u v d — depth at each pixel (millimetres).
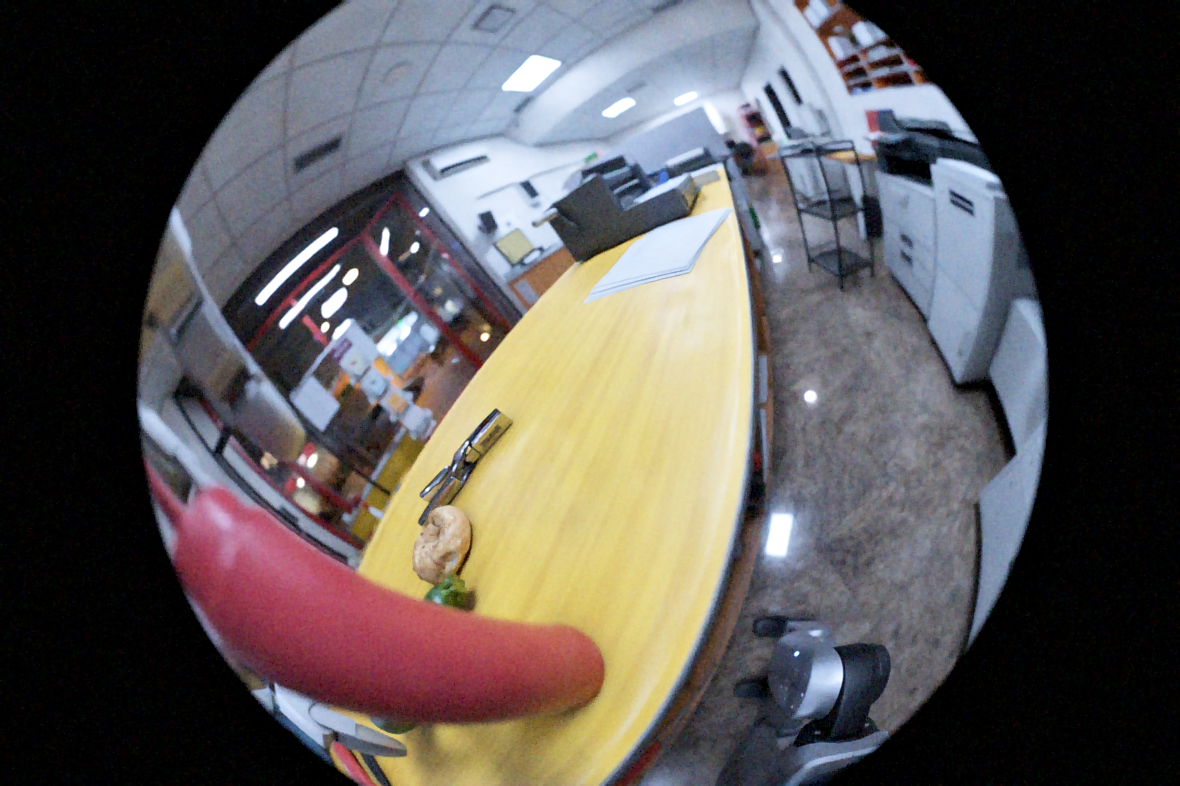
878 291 852
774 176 3508
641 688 64
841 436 696
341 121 516
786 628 299
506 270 2815
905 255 560
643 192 825
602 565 128
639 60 1444
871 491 495
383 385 1521
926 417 418
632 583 111
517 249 2573
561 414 257
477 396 457
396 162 1575
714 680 401
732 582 417
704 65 1701
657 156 2392
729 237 325
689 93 3107
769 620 454
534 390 330
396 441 2099
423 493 282
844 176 1329
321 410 1386
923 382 477
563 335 405
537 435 256
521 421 294
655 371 220
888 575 276
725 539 102
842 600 349
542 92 1942
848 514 518
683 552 110
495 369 502
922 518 276
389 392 1576
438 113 1300
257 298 927
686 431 161
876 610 233
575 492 179
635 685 67
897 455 473
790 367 1048
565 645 79
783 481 766
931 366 458
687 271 315
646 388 212
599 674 74
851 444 648
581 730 51
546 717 61
